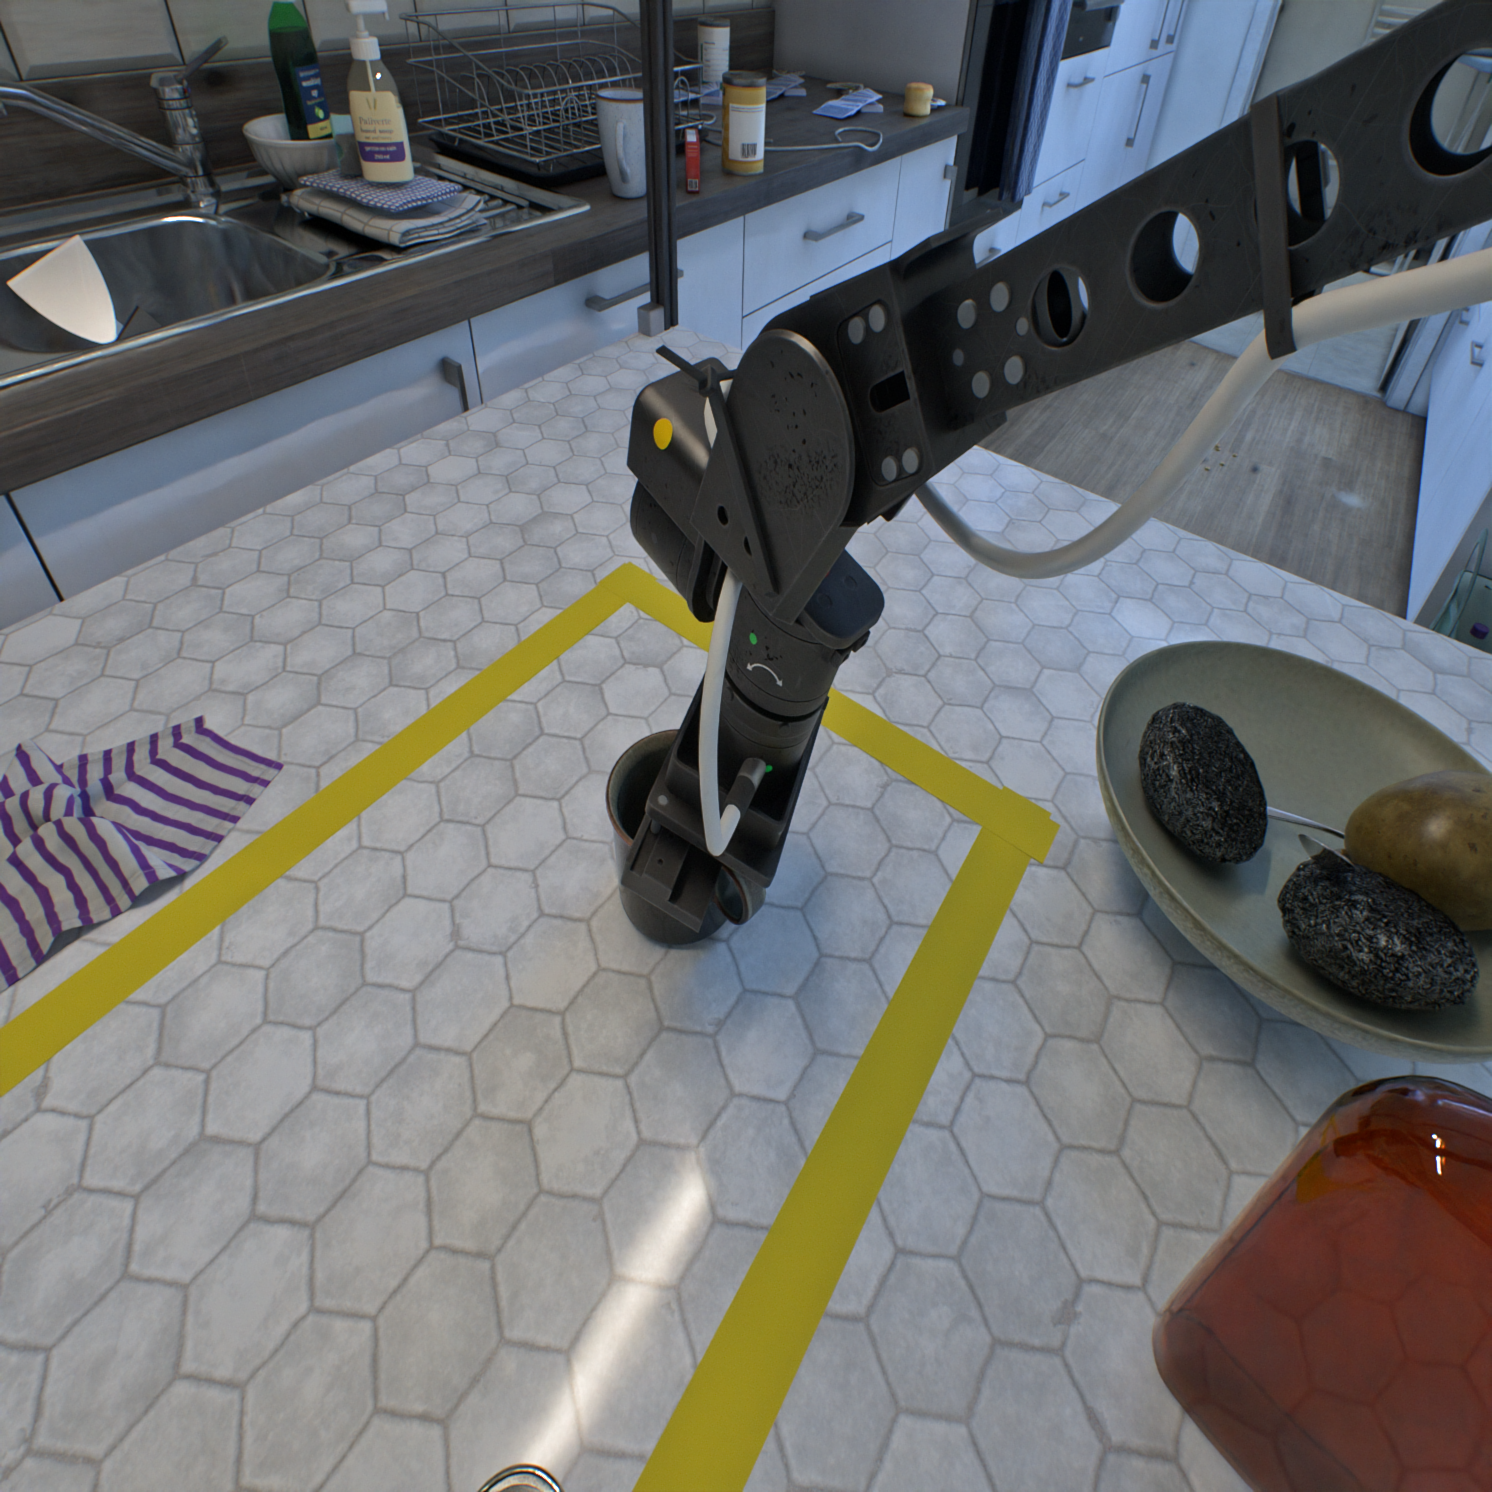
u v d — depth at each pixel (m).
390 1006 0.430
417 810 0.520
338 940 0.455
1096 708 0.619
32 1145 0.376
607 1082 0.409
